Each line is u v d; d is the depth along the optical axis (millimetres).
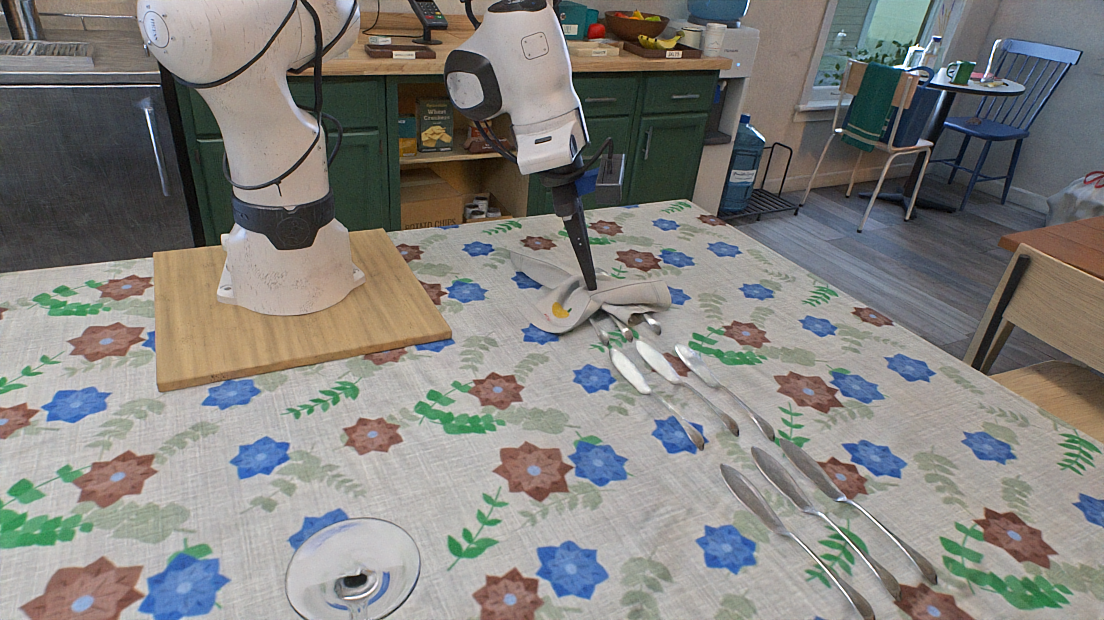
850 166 4306
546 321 904
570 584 553
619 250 1128
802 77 3735
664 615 536
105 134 1815
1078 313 1332
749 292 1035
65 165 1809
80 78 1730
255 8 658
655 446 709
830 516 645
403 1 2587
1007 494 694
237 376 745
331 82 2067
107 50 1948
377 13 2548
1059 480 720
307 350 781
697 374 824
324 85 2058
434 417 719
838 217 3813
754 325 948
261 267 819
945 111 3776
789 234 3534
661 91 2638
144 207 1945
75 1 2150
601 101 2495
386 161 2283
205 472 626
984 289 3144
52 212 1849
